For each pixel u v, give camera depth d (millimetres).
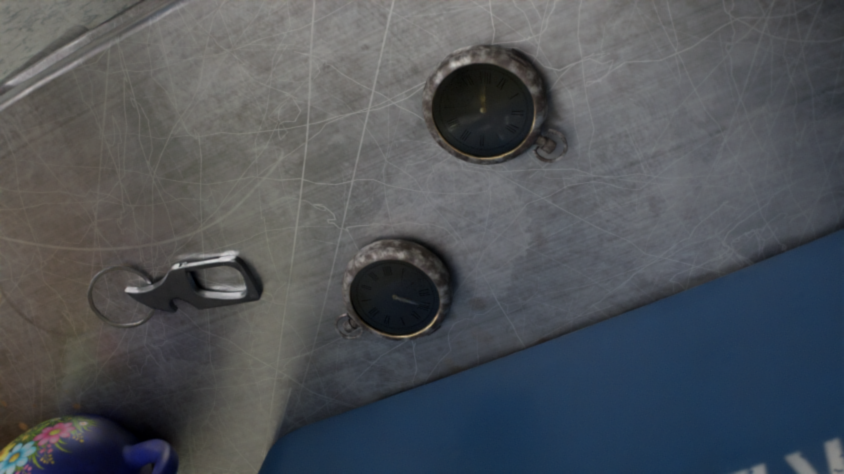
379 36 397
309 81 413
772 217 404
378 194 434
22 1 1301
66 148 452
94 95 435
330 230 448
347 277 440
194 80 422
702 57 376
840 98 372
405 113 412
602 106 395
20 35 1328
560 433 386
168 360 505
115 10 1284
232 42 410
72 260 485
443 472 405
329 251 454
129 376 517
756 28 366
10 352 526
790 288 382
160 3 436
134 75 426
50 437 491
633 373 393
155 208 460
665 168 403
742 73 376
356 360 482
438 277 432
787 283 386
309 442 486
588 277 435
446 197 429
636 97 390
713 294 409
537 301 447
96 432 506
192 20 408
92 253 480
